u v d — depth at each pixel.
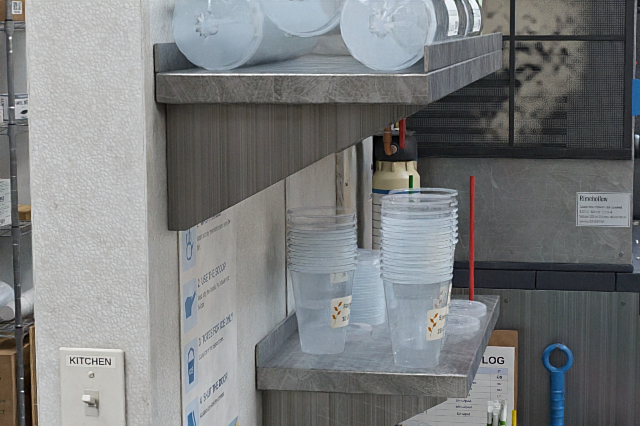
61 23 1.539
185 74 1.563
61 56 1.544
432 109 2.905
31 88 1.554
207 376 1.793
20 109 5.850
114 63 1.534
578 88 2.848
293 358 2.090
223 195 1.612
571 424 2.933
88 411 1.581
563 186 2.877
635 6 2.809
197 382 1.750
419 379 2.001
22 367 5.704
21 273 6.158
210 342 1.803
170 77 1.566
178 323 1.677
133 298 1.563
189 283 1.709
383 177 2.693
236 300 1.935
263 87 1.549
